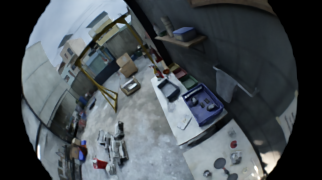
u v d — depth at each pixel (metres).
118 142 1.711
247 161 0.210
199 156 0.506
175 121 0.844
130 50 5.836
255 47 0.150
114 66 6.048
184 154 0.579
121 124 2.238
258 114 0.243
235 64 0.332
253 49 0.166
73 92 5.553
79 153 2.057
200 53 0.632
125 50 5.715
